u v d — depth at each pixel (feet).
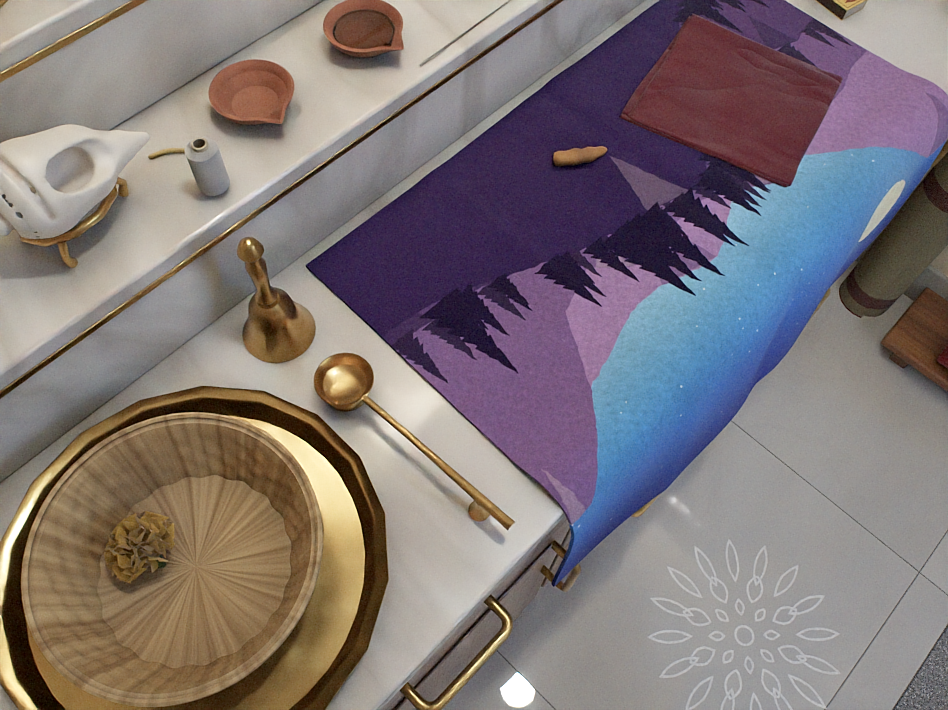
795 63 2.798
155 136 2.105
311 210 2.255
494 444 2.107
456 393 2.170
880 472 4.788
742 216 2.479
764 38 2.876
